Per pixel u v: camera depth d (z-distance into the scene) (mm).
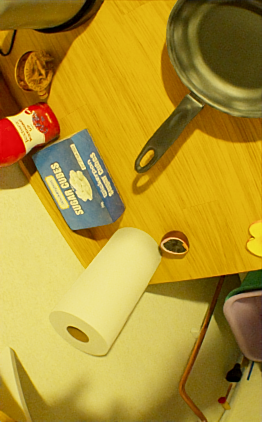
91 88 492
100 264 530
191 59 391
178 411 791
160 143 438
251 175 457
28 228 564
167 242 555
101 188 538
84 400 549
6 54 511
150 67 434
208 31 364
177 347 862
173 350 843
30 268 546
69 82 502
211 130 448
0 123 450
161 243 560
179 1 324
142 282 546
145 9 382
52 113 541
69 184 550
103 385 604
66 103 527
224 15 339
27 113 500
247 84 385
